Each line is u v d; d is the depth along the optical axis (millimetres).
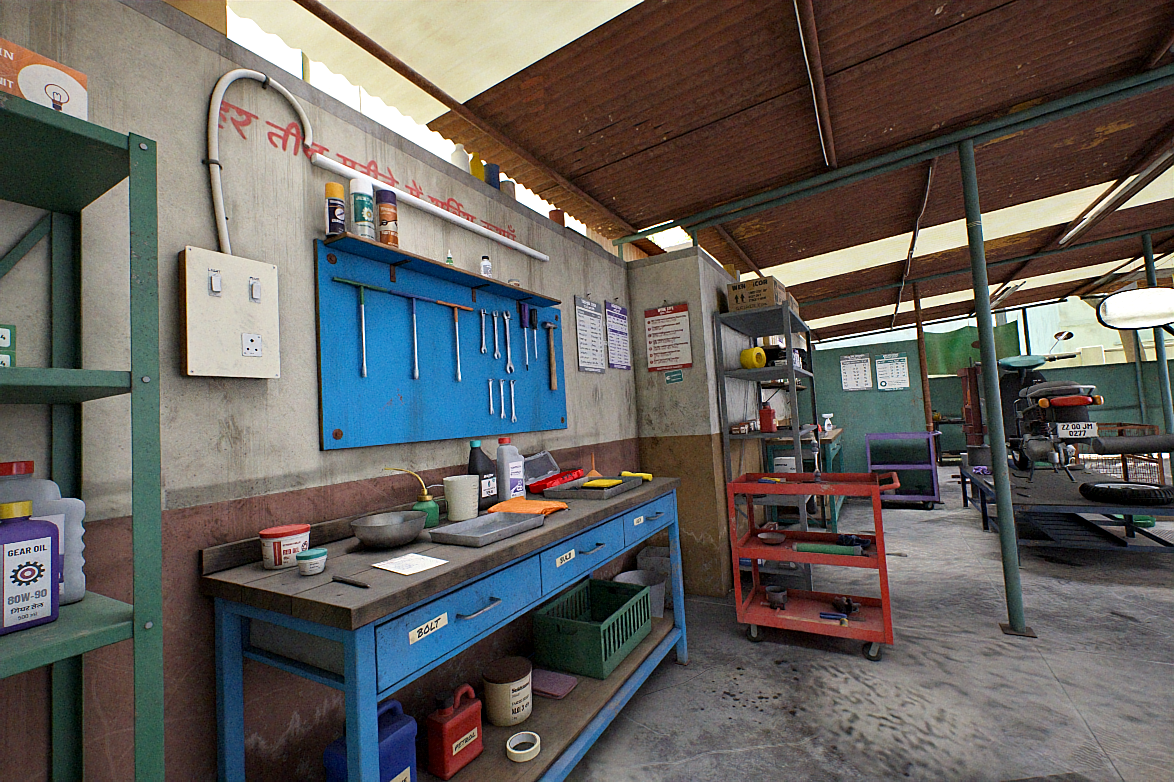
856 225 3786
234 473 1227
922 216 3630
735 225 3500
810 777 1524
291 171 1414
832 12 1748
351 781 885
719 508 3094
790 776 1534
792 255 4356
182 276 1150
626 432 3172
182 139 1189
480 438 1999
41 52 992
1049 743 1607
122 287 1071
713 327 3317
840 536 2470
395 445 1644
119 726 1010
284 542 1153
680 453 3176
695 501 3121
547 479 2213
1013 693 1886
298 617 942
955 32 1888
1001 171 3118
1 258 923
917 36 1892
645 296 3317
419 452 1728
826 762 1584
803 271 4869
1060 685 1923
